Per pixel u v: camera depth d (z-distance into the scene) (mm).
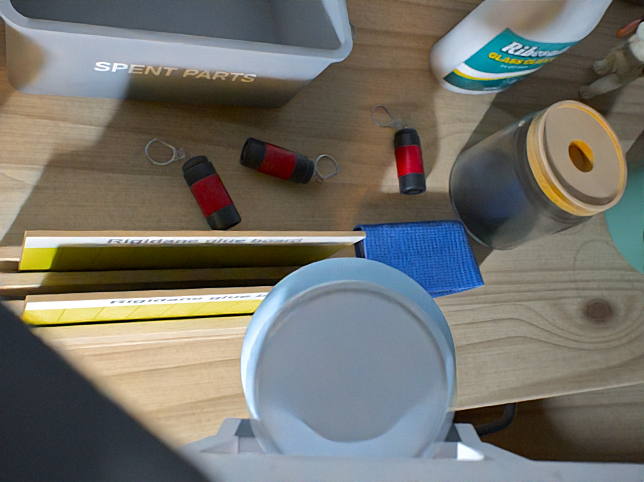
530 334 588
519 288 597
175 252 389
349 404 170
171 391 441
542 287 609
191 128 497
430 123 602
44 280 387
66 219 441
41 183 440
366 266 227
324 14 476
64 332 385
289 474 137
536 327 594
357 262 228
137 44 400
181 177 484
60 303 327
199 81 462
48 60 405
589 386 603
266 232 380
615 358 626
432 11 640
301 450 170
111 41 393
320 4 480
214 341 463
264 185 512
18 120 444
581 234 649
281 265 462
